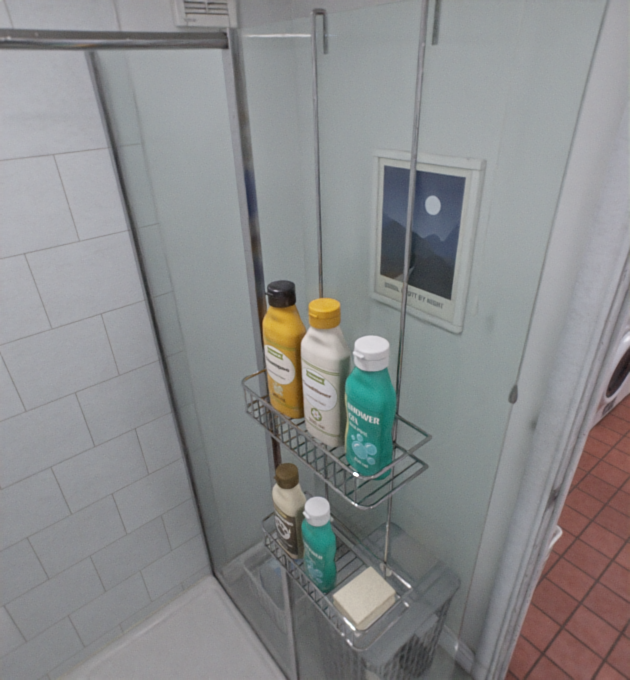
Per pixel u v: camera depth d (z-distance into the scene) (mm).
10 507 1318
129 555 1664
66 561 1506
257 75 1295
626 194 822
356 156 1295
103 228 1188
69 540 1482
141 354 1392
